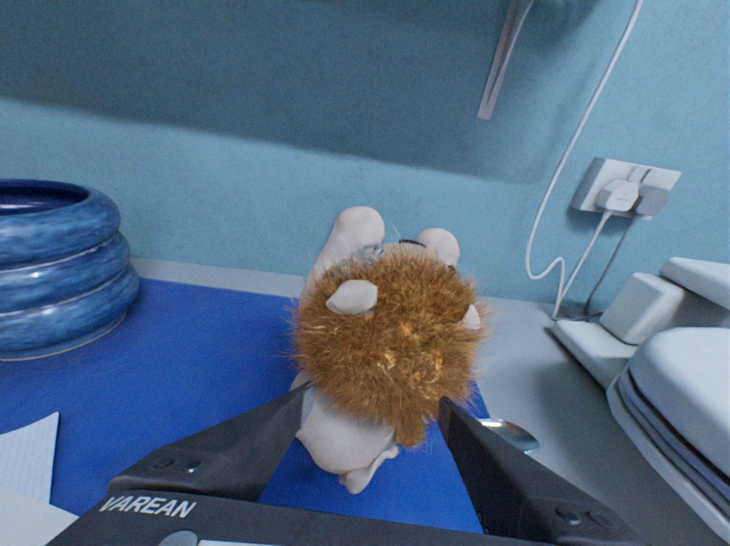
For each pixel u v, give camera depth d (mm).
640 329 444
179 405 299
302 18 379
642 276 447
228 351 373
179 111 427
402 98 429
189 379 328
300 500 242
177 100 420
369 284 143
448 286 158
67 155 452
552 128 458
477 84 424
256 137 449
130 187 480
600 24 393
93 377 312
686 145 478
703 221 551
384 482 264
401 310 143
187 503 52
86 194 348
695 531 269
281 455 117
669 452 218
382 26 386
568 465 308
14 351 296
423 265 156
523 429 317
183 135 444
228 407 305
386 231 537
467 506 258
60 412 275
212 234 528
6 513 206
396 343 142
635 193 465
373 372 135
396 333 144
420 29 389
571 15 387
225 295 479
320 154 465
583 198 496
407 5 376
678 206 533
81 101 417
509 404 369
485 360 437
